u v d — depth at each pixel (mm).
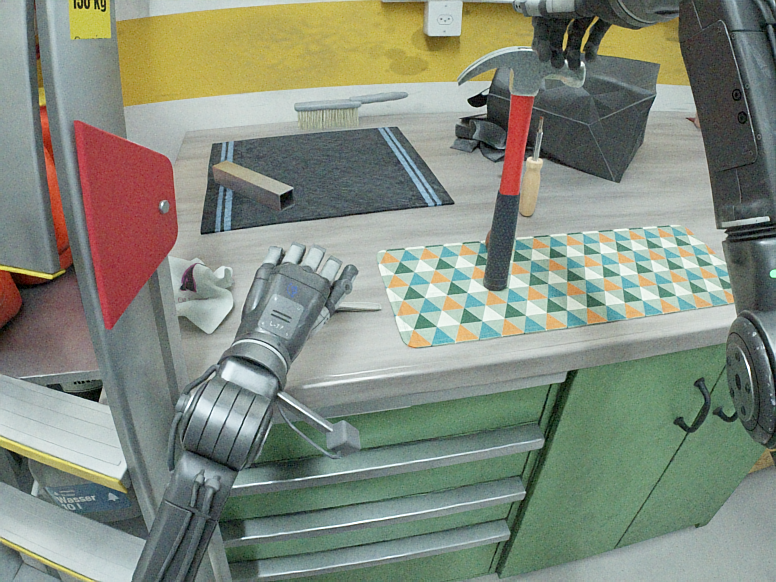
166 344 513
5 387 562
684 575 1216
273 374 462
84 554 623
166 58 1165
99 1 345
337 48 1233
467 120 1325
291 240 853
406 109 1362
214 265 796
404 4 1196
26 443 509
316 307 530
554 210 944
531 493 934
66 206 378
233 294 739
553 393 782
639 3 354
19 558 792
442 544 966
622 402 805
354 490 840
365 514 856
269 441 726
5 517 653
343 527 842
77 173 363
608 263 803
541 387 767
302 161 1097
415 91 1336
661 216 938
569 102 1001
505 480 907
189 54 1171
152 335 479
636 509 1082
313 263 556
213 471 409
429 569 1089
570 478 922
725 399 878
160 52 1153
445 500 877
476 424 791
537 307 715
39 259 391
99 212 377
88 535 642
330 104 1241
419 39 1255
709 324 691
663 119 1410
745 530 1301
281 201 946
